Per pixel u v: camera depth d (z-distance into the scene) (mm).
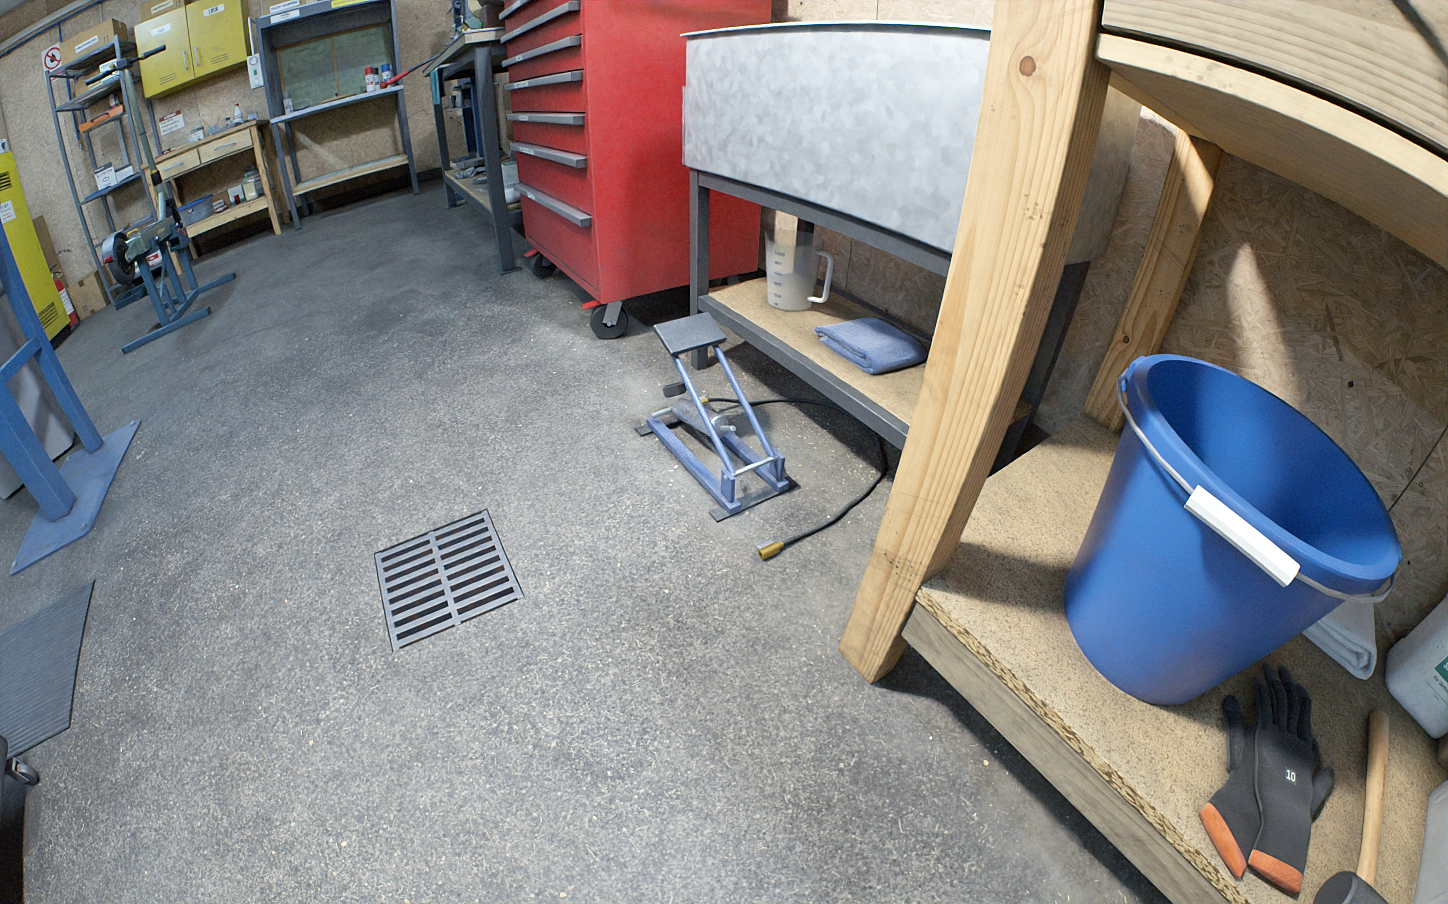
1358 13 74
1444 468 317
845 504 924
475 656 668
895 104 536
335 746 535
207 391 1203
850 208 670
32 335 664
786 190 758
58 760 356
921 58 476
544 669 664
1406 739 280
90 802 340
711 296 1130
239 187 2661
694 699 645
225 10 1777
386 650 657
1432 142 74
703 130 862
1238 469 426
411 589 744
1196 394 427
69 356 1601
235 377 1260
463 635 692
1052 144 253
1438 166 77
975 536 570
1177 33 159
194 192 2551
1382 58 76
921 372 911
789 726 619
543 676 656
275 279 2001
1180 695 372
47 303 1613
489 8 1312
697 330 909
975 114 461
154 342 1562
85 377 1365
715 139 846
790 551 840
